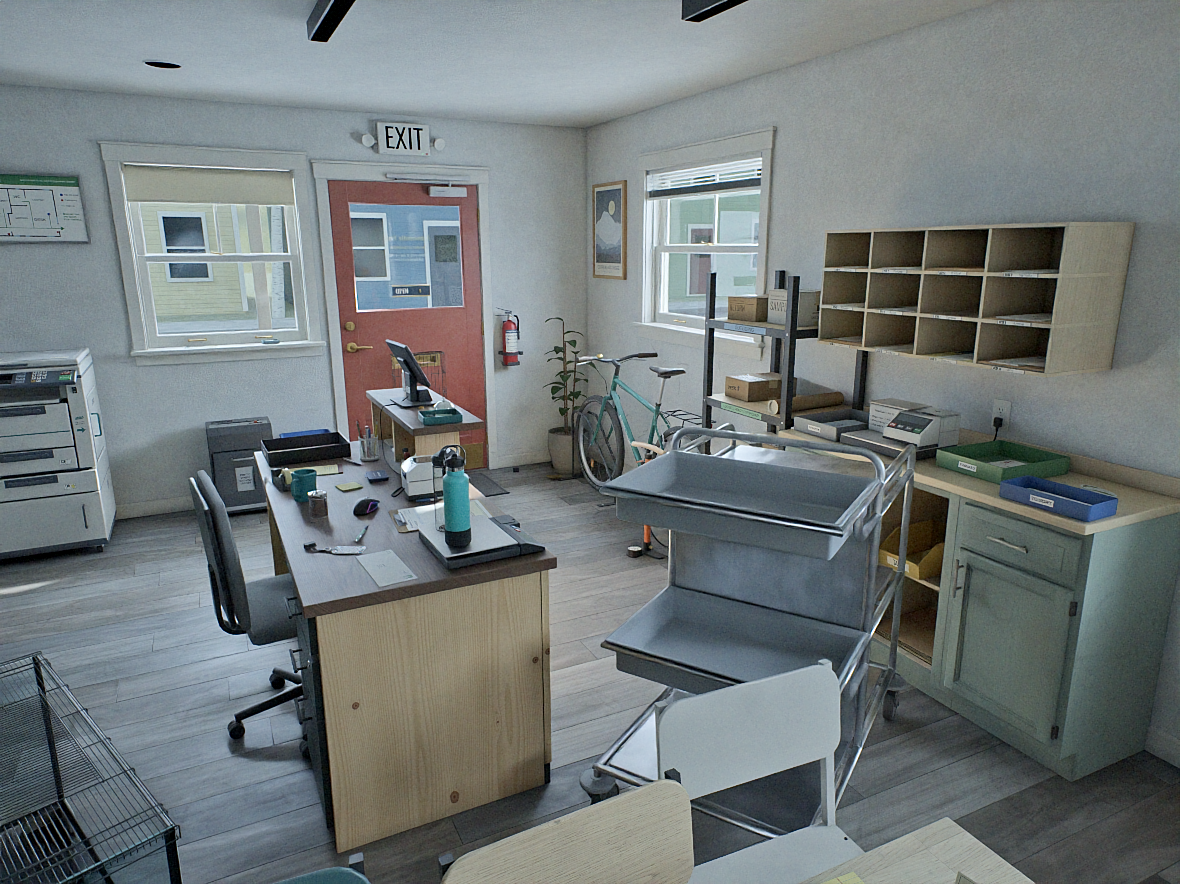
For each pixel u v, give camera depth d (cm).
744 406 362.5
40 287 442.6
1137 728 256.9
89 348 458.9
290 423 516.9
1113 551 228.6
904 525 256.5
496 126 535.0
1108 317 250.7
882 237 300.6
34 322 444.9
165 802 238.5
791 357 329.8
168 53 347.4
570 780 246.0
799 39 324.8
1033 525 237.1
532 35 315.5
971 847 119.7
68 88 427.2
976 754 258.5
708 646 230.9
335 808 214.3
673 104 462.6
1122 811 233.7
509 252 558.0
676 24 301.0
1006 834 224.2
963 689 265.8
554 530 460.3
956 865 116.3
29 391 425.9
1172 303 239.9
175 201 462.0
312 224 497.0
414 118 510.5
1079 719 240.1
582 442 551.8
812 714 158.2
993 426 297.2
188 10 284.1
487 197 540.9
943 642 273.4
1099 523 222.3
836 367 367.3
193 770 252.6
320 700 208.5
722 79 401.3
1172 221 237.6
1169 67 234.4
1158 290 242.9
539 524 470.3
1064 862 214.5
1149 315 245.9
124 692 297.0
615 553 425.7
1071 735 240.0
